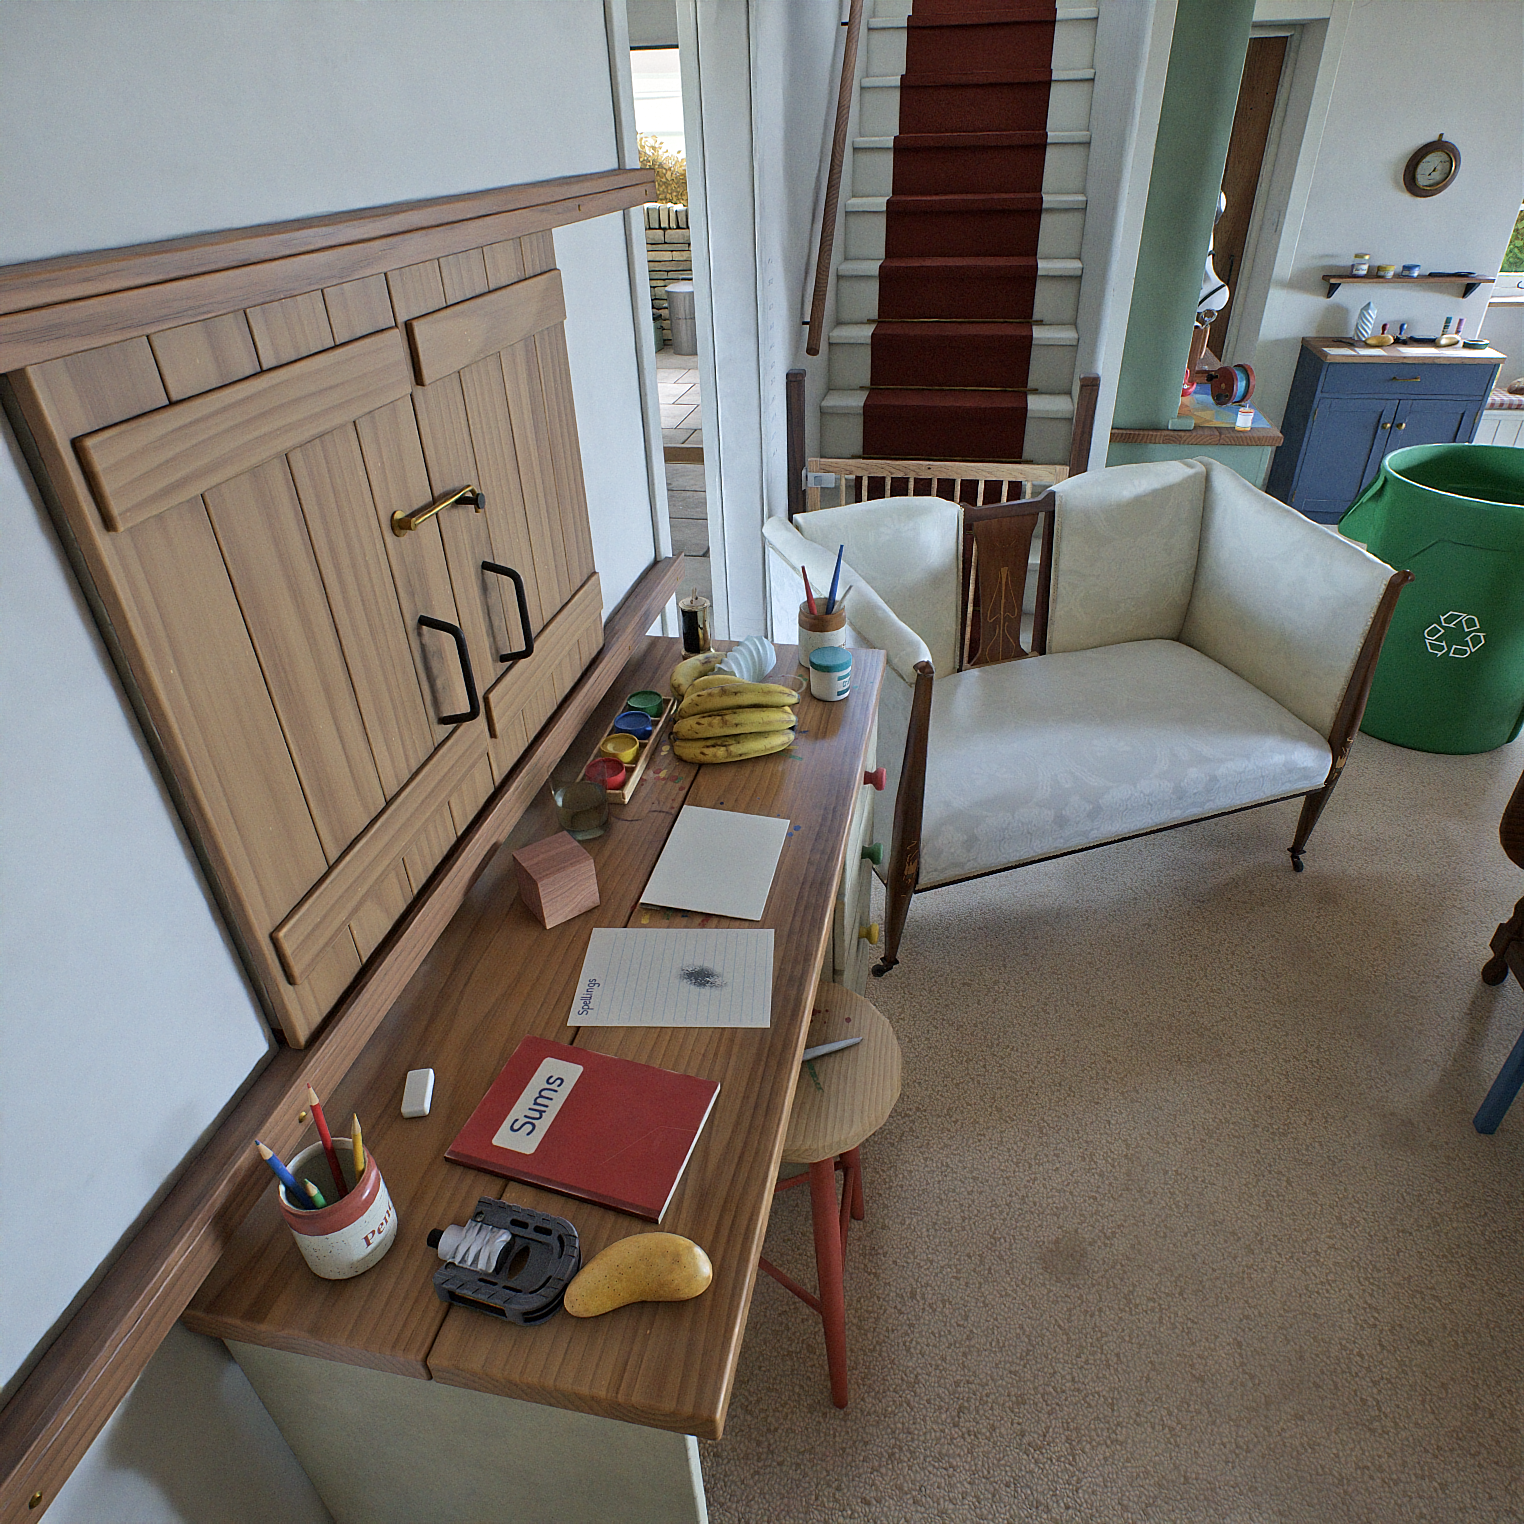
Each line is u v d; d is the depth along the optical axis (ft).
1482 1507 4.657
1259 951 7.741
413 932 3.352
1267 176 15.400
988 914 8.180
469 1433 2.748
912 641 6.228
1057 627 8.822
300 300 2.636
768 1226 5.932
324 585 2.842
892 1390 5.152
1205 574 8.768
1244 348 16.151
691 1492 2.675
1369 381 14.214
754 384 8.637
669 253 27.803
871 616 6.536
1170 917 8.092
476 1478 2.915
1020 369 11.989
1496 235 14.131
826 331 12.010
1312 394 14.565
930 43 13.226
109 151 2.146
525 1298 2.517
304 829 2.838
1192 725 7.766
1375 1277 5.579
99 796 2.260
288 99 2.668
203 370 2.328
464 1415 2.689
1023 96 12.782
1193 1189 6.060
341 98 2.881
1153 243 8.821
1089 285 10.965
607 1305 2.514
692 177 8.207
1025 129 12.966
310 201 2.788
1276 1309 5.445
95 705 2.229
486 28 3.644
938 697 8.190
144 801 2.388
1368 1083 6.678
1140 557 8.577
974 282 12.195
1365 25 13.196
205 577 2.388
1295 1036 7.029
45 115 1.996
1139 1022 7.175
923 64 13.363
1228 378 10.056
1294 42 14.488
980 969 7.659
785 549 7.464
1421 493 9.011
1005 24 12.968
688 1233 2.745
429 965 3.651
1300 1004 7.277
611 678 5.066
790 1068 3.212
